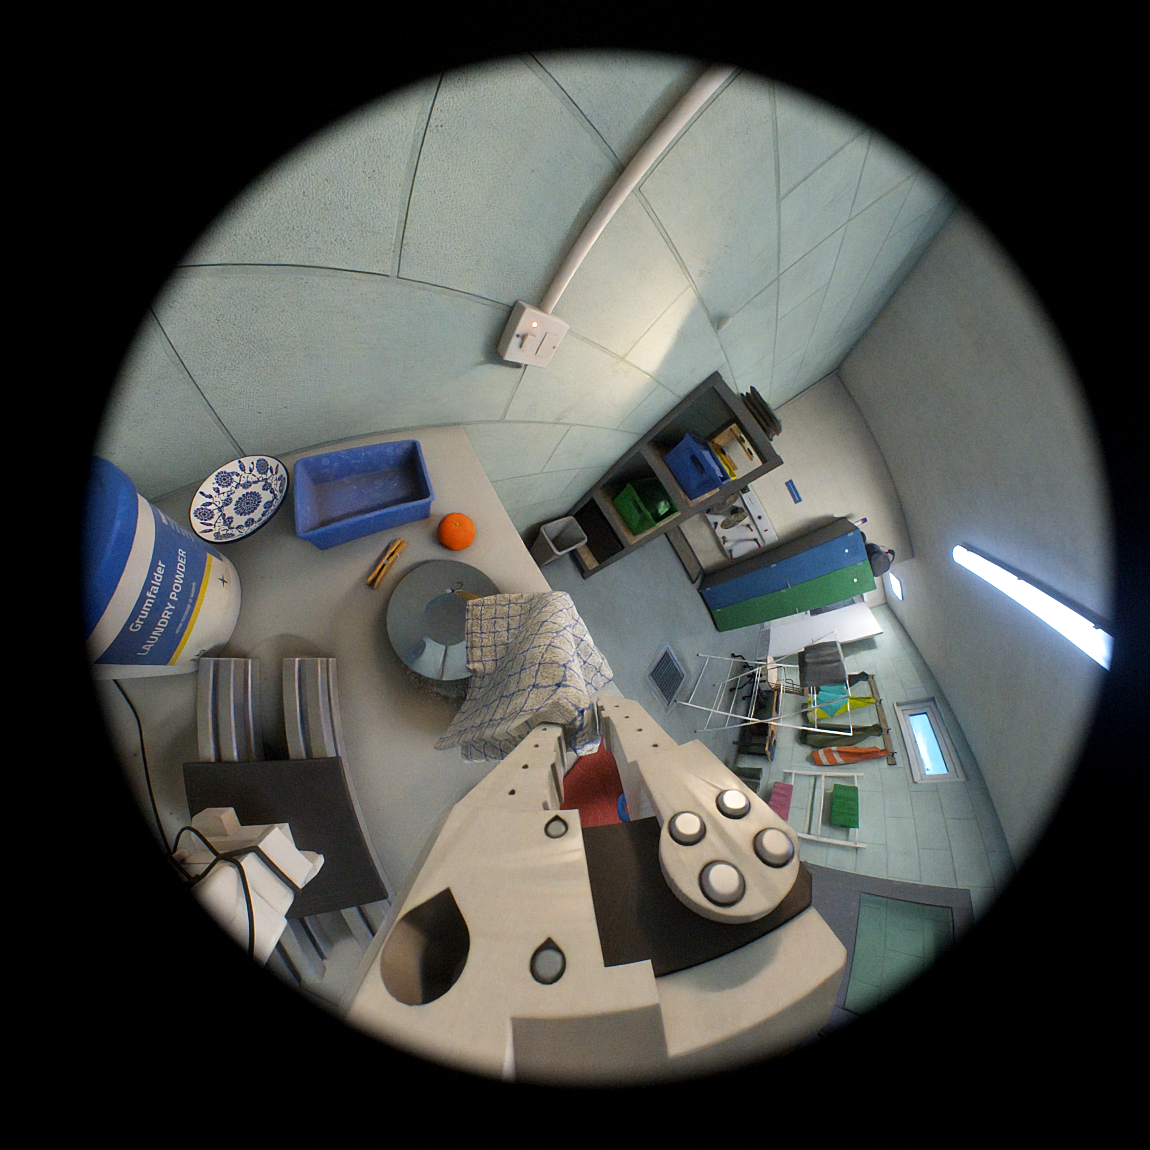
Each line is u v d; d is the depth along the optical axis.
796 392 1.157
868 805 0.605
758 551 2.197
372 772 0.118
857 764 0.933
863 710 1.273
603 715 0.075
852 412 1.028
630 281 0.198
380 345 0.128
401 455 0.227
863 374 0.689
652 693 1.529
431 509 0.262
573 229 0.104
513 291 0.159
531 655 0.133
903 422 0.590
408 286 0.092
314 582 0.142
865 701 1.270
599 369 0.388
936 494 0.555
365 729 0.133
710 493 1.225
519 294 0.167
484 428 0.384
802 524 1.762
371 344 0.119
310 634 0.126
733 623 2.249
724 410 0.976
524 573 0.323
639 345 0.356
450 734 0.151
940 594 0.717
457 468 0.305
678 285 0.220
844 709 1.406
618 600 1.652
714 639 2.369
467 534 0.255
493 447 0.457
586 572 1.479
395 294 0.091
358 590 0.176
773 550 2.024
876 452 1.019
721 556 2.527
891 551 1.068
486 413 0.350
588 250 0.128
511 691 0.115
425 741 0.167
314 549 0.148
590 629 1.414
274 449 0.110
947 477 0.425
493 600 0.263
